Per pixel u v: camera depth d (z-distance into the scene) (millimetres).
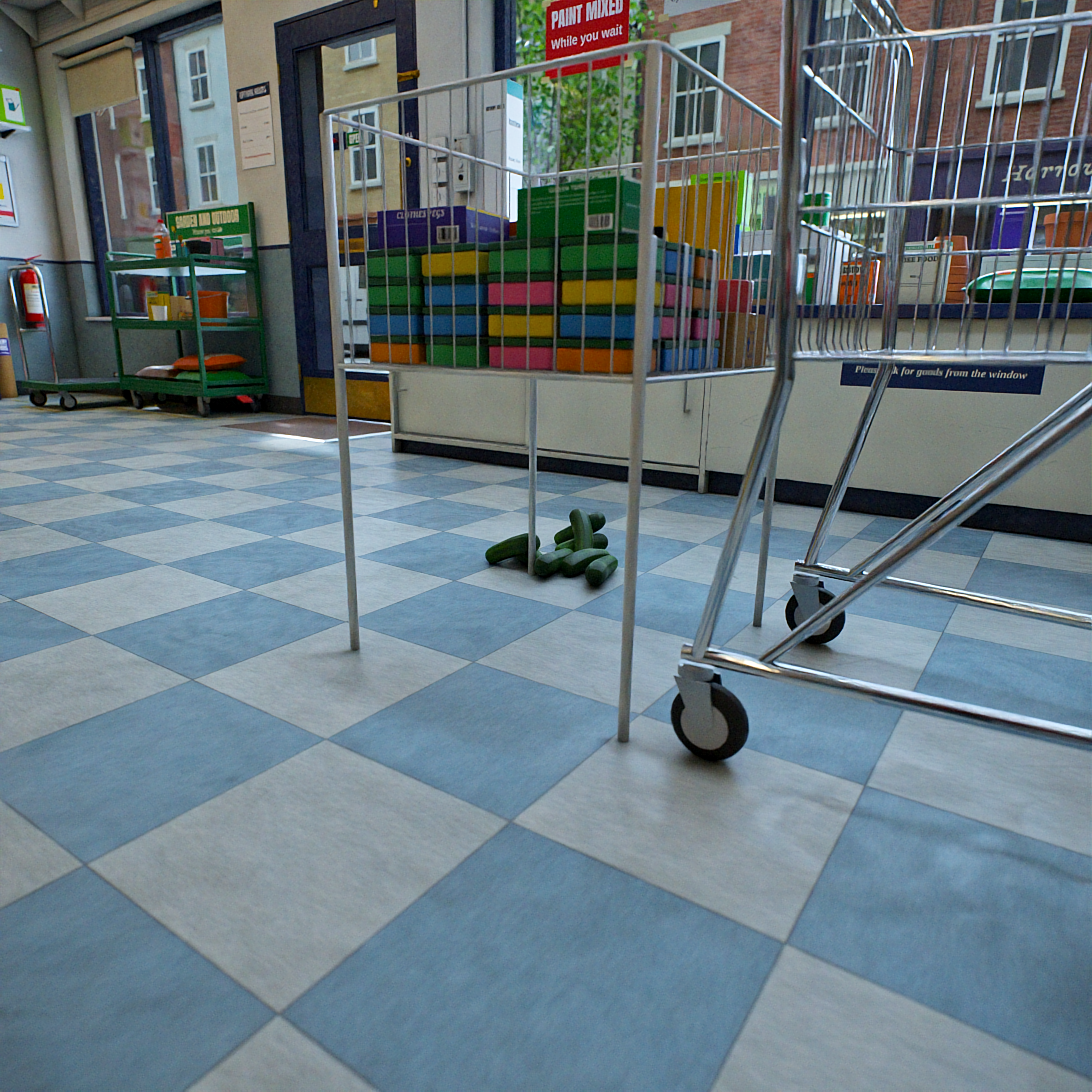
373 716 1060
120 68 5066
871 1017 602
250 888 731
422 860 773
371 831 817
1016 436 2030
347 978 631
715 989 626
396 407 3307
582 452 2804
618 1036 583
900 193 1128
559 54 3413
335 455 3245
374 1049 569
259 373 4855
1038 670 1237
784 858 784
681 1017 600
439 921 694
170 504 2307
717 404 2474
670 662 1247
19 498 2358
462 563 1763
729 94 943
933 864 778
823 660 1264
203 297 4442
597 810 858
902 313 2107
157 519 2125
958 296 2313
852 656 1281
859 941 678
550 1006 608
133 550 1828
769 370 1216
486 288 1033
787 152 739
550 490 2590
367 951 659
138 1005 603
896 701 830
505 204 3504
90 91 5310
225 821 830
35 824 820
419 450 3313
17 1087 537
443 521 2148
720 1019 598
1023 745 1008
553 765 946
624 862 774
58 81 5455
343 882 741
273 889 730
